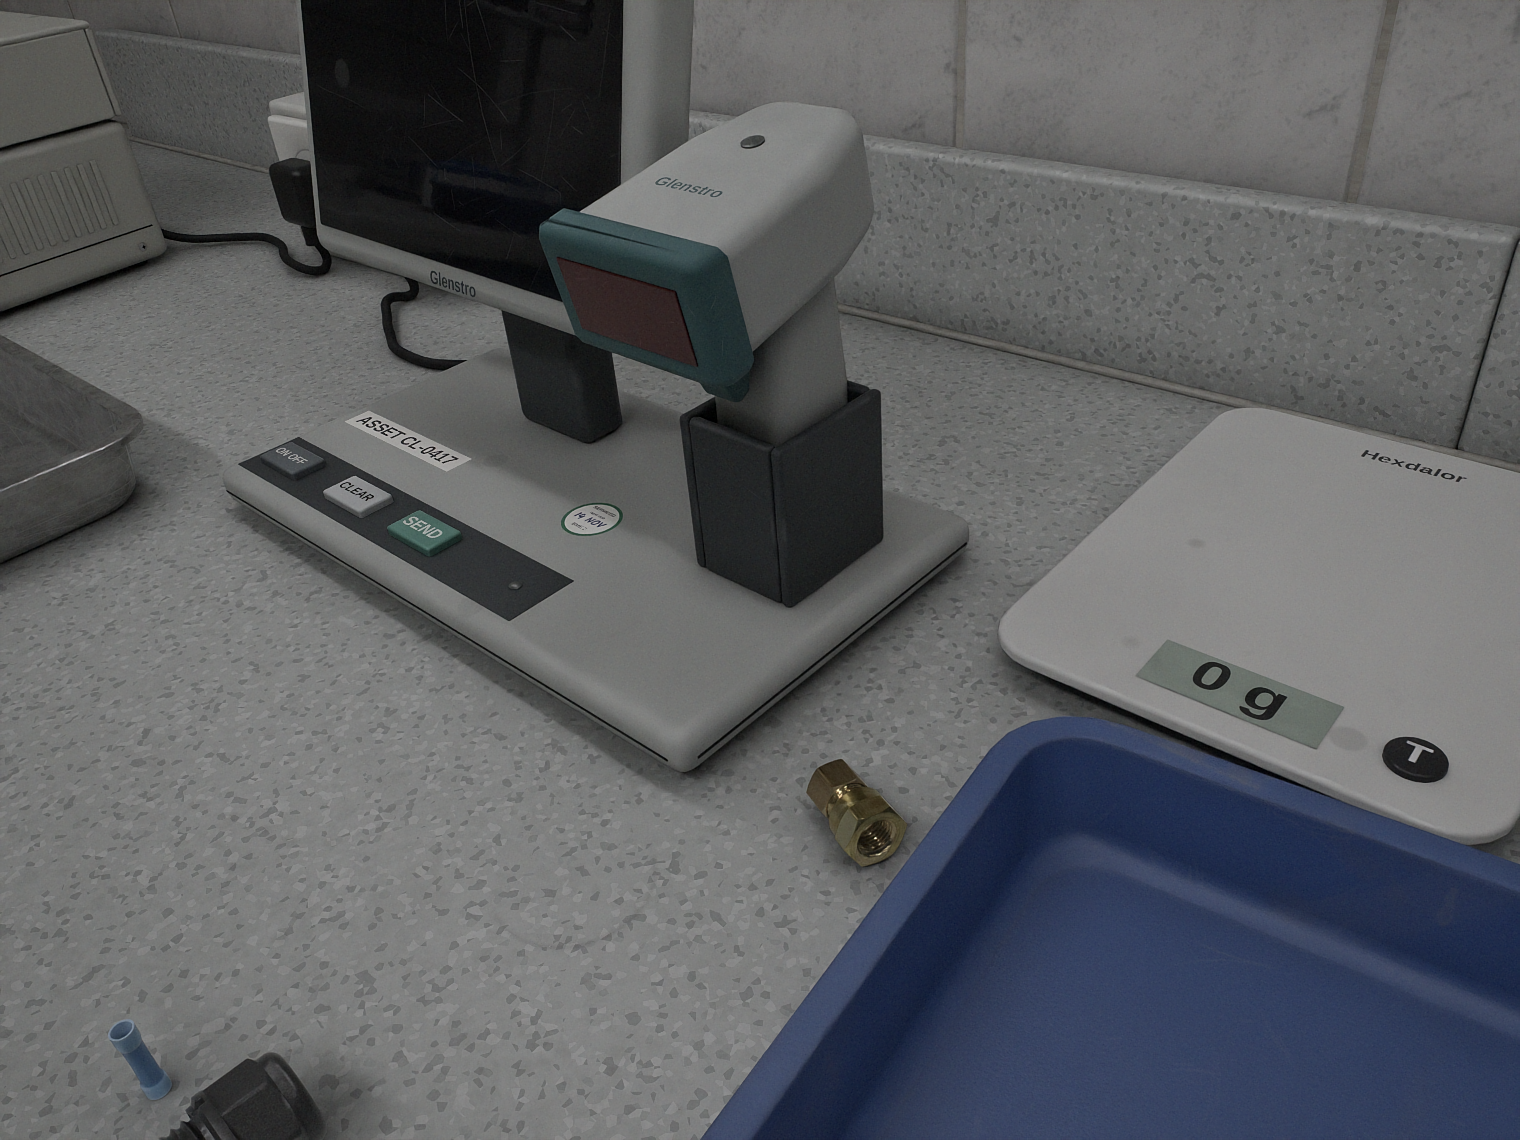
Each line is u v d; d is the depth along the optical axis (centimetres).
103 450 54.7
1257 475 50.3
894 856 37.0
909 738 41.2
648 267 34.0
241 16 100.6
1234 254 55.6
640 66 39.6
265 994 34.3
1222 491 49.4
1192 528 47.4
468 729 43.1
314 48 51.3
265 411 65.8
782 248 35.8
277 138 81.0
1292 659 40.5
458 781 41.0
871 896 35.8
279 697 45.3
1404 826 31.5
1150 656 41.2
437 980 34.3
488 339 71.9
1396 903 31.6
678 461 53.7
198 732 44.0
